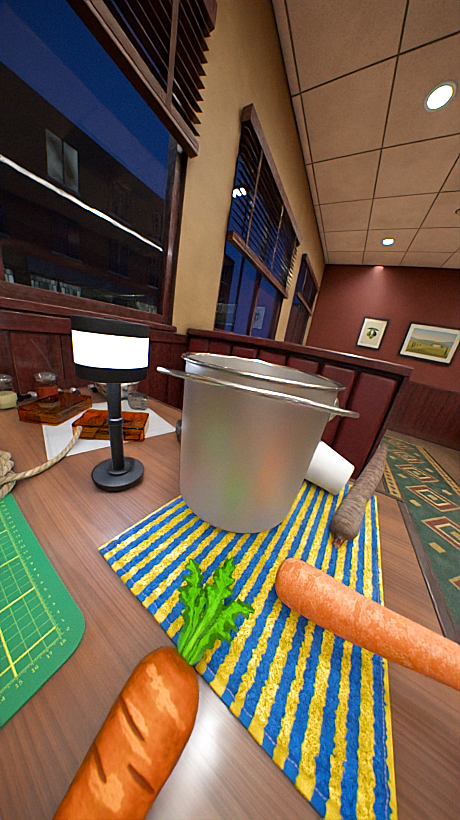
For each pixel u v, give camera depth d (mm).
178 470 398
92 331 214
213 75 743
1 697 112
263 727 121
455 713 136
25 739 101
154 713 96
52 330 619
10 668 124
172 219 874
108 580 195
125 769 81
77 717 113
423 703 141
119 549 225
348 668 156
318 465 379
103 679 132
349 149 1487
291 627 181
